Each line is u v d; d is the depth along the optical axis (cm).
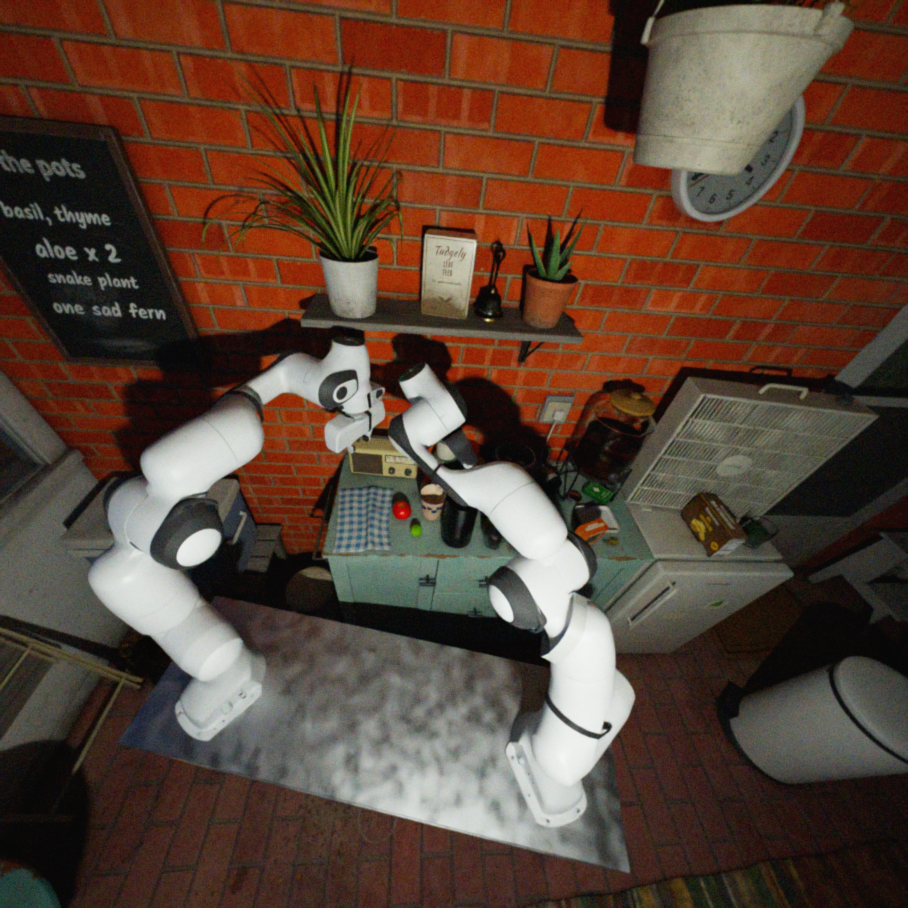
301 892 113.8
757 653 179.8
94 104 71.6
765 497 125.1
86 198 80.6
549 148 78.6
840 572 199.9
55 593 130.8
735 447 111.9
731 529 113.9
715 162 47.2
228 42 66.7
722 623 190.4
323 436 134.3
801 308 105.7
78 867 113.8
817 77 72.4
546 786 81.4
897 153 81.1
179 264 92.2
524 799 85.6
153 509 54.7
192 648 69.6
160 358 108.3
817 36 37.8
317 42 66.9
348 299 83.8
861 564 190.8
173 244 89.0
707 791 140.0
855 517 184.5
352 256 80.5
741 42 39.0
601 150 79.1
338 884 115.6
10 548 115.4
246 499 158.4
